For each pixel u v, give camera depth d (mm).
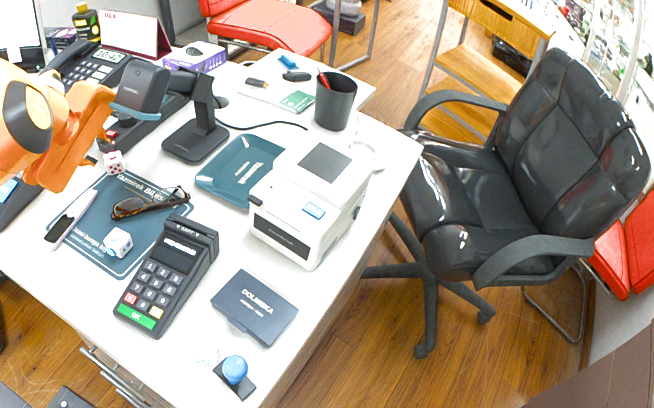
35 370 1443
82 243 690
